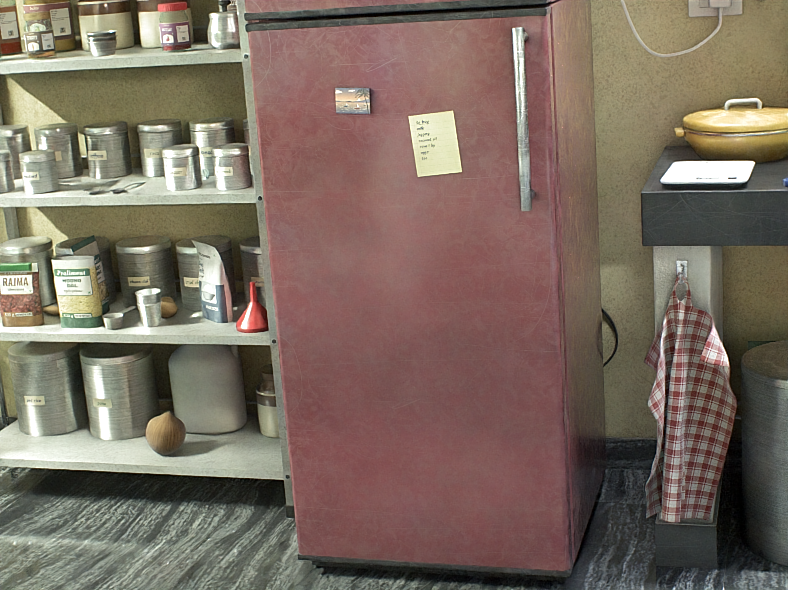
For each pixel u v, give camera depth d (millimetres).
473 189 2634
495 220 2639
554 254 2628
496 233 2646
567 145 2744
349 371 2813
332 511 2914
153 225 3612
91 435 3596
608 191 3252
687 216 2665
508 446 2761
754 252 3195
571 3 2788
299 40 2650
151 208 3600
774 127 2842
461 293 2699
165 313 3368
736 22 3066
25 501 3500
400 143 2650
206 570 3040
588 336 3036
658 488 2857
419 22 2575
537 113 2560
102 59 3098
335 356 2813
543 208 2606
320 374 2834
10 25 3422
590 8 3048
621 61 3160
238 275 3583
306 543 2954
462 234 2665
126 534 3258
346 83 2647
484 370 2730
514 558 2825
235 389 3522
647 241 2700
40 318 3406
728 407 2762
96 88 3549
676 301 2720
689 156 3028
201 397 3512
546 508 2775
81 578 3044
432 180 2652
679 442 2762
